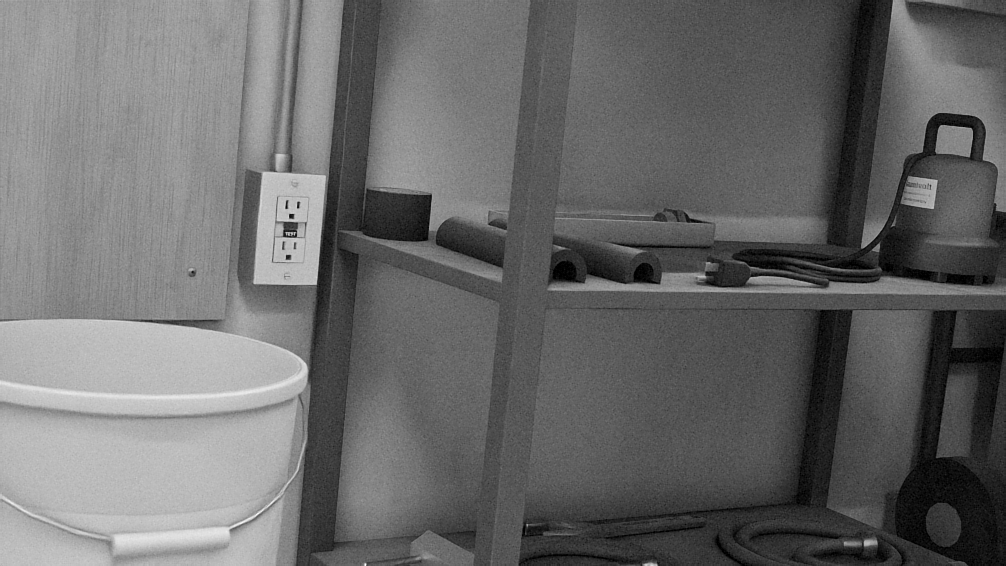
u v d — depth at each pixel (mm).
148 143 1513
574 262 1380
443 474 1782
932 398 2156
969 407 2245
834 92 2002
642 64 1833
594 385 1876
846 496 2140
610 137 1826
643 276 1443
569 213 1755
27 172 1456
